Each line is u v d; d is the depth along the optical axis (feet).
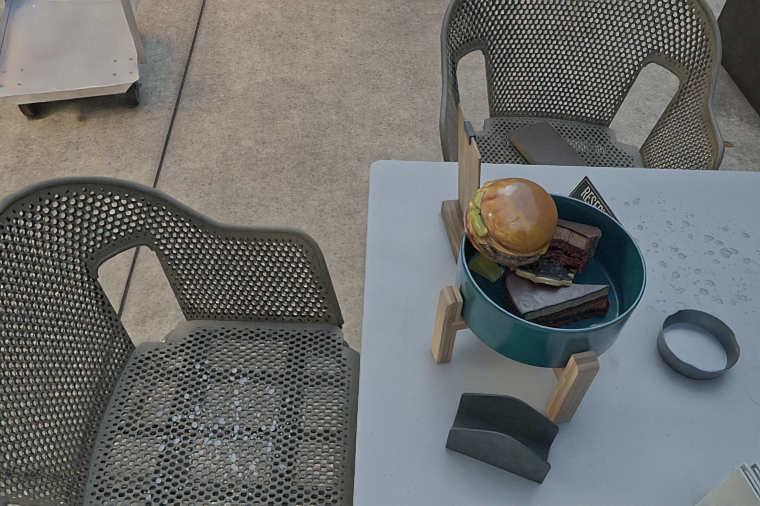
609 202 3.531
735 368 2.877
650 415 2.721
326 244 6.517
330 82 8.285
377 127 7.725
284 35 8.962
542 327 2.284
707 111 4.534
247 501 3.406
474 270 2.743
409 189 3.565
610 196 3.562
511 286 2.502
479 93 8.200
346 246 6.505
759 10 7.917
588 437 2.652
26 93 7.079
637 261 2.520
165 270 3.894
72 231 3.478
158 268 6.273
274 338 4.077
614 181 3.640
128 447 3.580
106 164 7.204
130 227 3.703
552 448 2.617
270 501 3.407
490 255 2.486
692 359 2.886
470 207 2.526
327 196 6.958
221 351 3.986
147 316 5.911
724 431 2.684
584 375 2.380
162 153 7.347
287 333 4.101
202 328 4.085
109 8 8.240
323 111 7.900
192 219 3.716
